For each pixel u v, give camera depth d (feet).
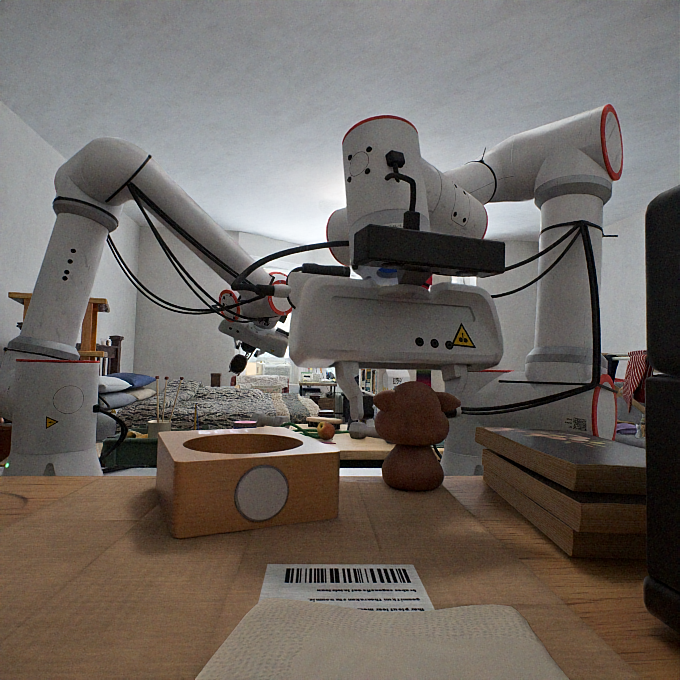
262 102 10.028
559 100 9.690
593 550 0.873
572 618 0.635
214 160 12.993
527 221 17.767
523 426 2.313
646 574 0.809
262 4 7.270
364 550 0.852
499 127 10.844
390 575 0.753
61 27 7.872
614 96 9.498
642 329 16.062
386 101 9.882
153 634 0.576
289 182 14.463
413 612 0.622
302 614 0.584
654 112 10.050
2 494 1.188
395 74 8.953
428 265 1.190
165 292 19.516
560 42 7.961
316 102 9.981
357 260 1.186
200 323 19.597
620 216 16.927
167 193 2.807
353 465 4.881
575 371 2.195
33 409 2.270
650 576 0.644
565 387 2.196
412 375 10.694
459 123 10.708
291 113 10.446
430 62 8.573
